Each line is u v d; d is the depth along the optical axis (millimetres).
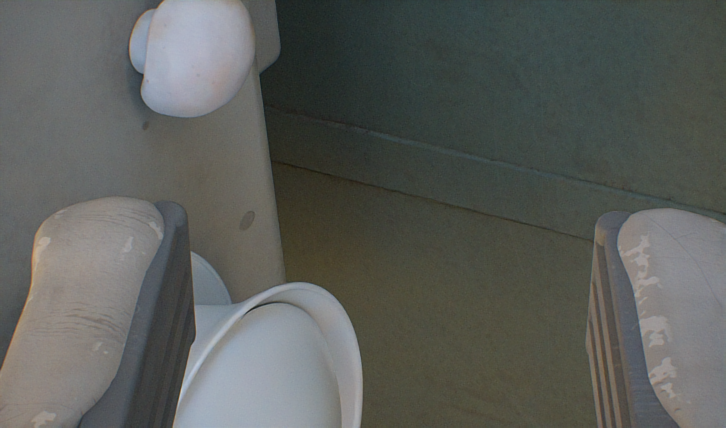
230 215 547
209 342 432
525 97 631
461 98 646
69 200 479
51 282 159
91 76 475
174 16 470
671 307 154
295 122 692
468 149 657
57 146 469
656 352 150
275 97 693
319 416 462
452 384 724
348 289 727
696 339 150
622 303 156
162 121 507
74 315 153
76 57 468
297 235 726
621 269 160
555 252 660
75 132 474
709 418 143
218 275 503
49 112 464
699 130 601
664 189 620
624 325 153
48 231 163
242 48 477
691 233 162
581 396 691
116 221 163
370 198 695
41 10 452
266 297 448
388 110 667
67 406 144
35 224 469
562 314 674
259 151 553
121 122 491
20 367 149
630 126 614
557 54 615
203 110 482
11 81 448
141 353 151
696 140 603
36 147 462
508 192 655
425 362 726
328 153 692
